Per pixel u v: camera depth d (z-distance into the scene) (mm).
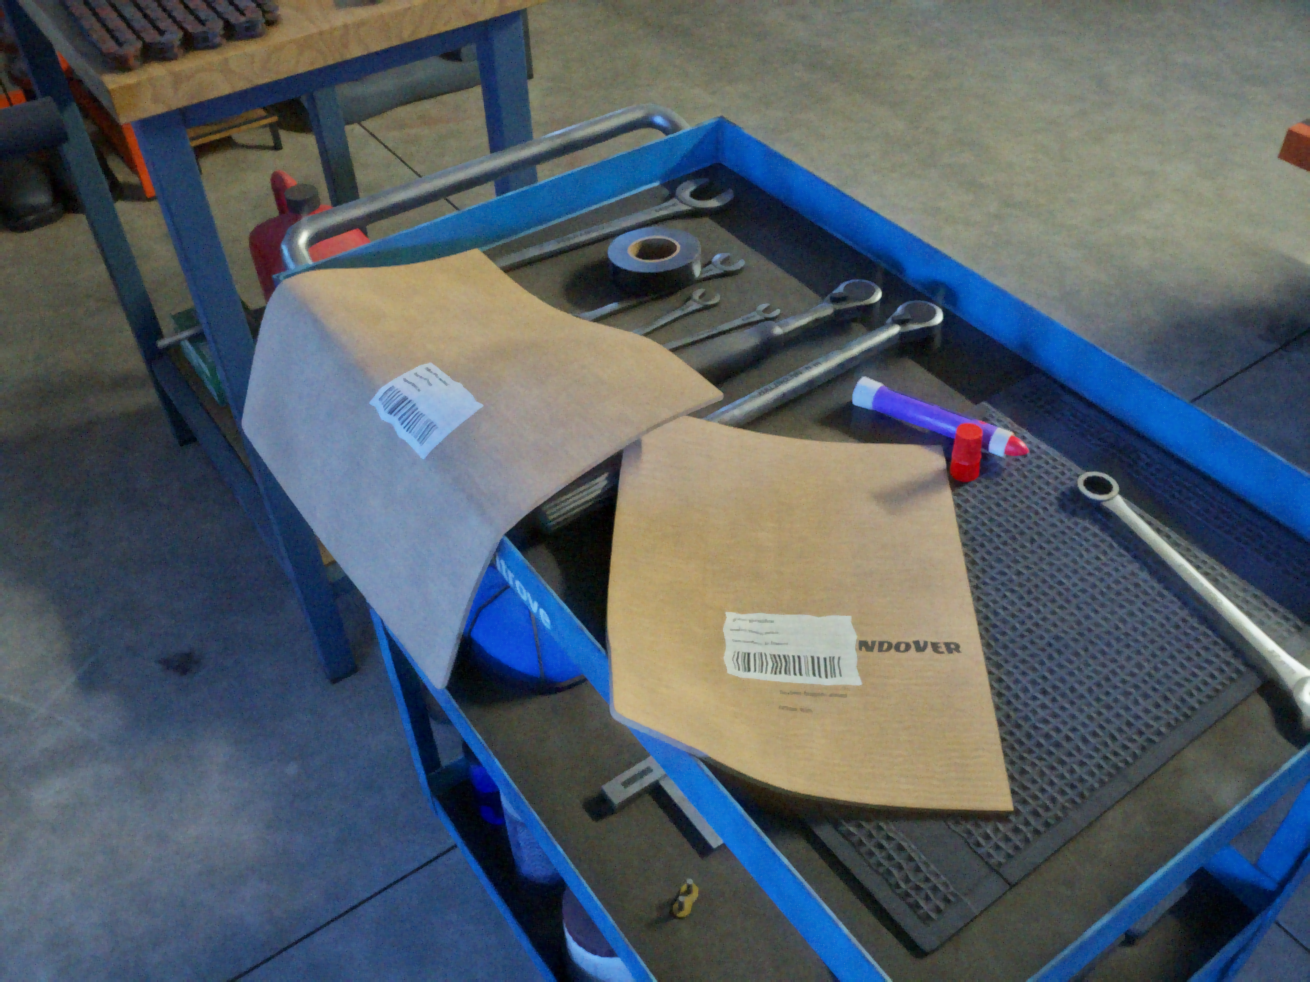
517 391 769
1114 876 590
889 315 931
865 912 579
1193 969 903
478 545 715
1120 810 616
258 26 1118
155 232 2578
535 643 1079
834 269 978
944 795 616
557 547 758
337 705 1671
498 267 975
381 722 1649
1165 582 724
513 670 1095
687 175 1092
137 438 2090
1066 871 592
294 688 1694
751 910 944
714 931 932
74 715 1667
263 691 1691
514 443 741
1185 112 2890
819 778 618
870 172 2709
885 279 966
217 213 2631
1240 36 3193
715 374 857
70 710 1673
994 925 573
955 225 2542
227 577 1849
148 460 2048
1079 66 3080
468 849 1320
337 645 1657
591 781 1031
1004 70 3071
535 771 1039
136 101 1072
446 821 1360
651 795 1020
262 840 1522
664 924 936
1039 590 721
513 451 737
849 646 688
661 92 3016
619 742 1059
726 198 1046
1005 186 2654
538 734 1066
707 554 739
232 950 1418
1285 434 2045
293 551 1513
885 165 2731
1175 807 617
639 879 964
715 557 738
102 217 1771
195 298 1260
